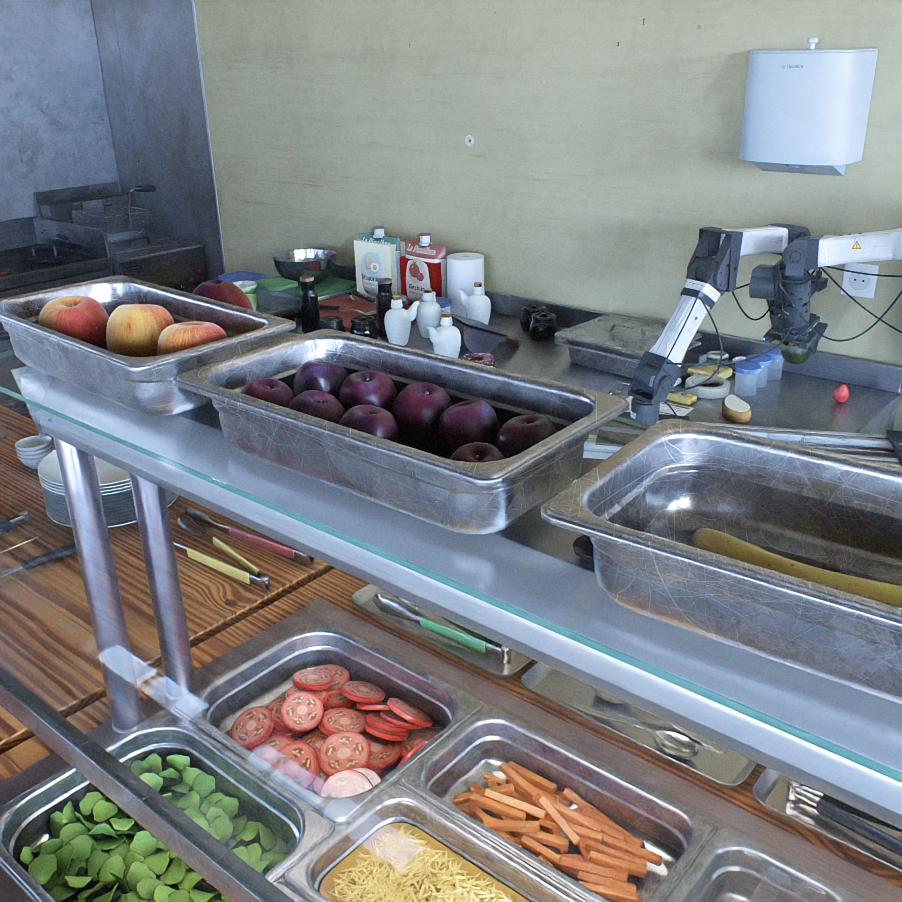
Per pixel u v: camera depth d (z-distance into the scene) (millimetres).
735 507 625
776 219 2483
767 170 2442
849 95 2167
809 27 2281
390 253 3257
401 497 644
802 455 592
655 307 2801
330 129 3430
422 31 3024
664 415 2171
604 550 526
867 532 577
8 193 4052
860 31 2212
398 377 810
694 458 631
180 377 744
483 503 608
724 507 629
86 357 855
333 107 3385
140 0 3897
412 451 602
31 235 4149
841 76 2146
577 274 2942
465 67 2962
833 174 2334
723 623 499
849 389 2437
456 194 3150
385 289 2887
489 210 3083
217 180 3950
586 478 561
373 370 827
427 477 614
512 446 664
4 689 736
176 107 3972
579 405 699
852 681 468
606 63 2651
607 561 532
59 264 3783
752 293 2022
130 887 1034
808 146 2226
